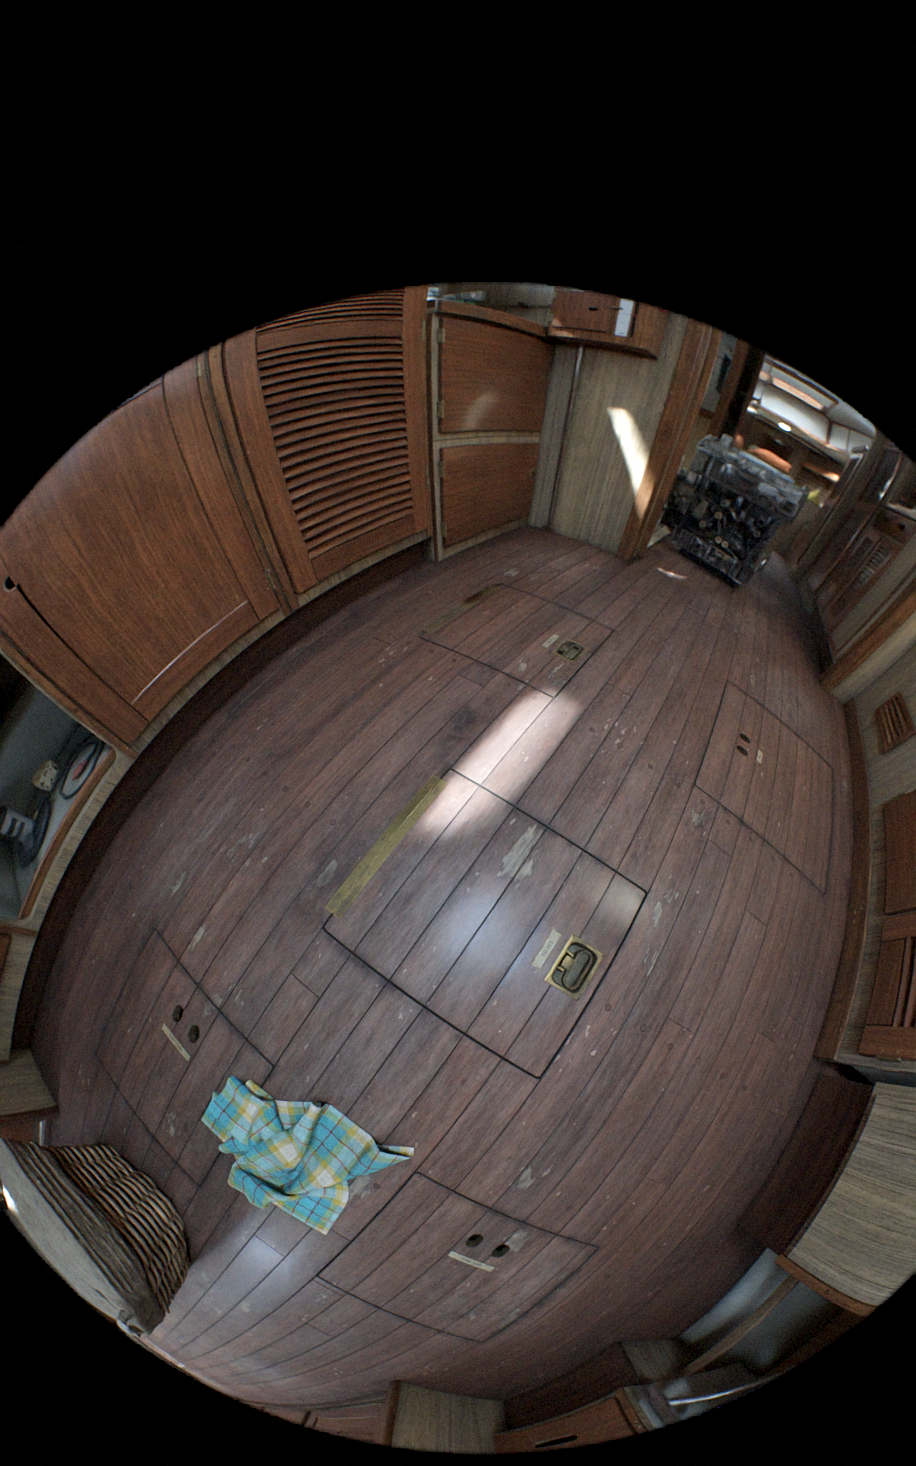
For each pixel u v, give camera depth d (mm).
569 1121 407
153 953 436
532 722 604
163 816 514
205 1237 266
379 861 509
